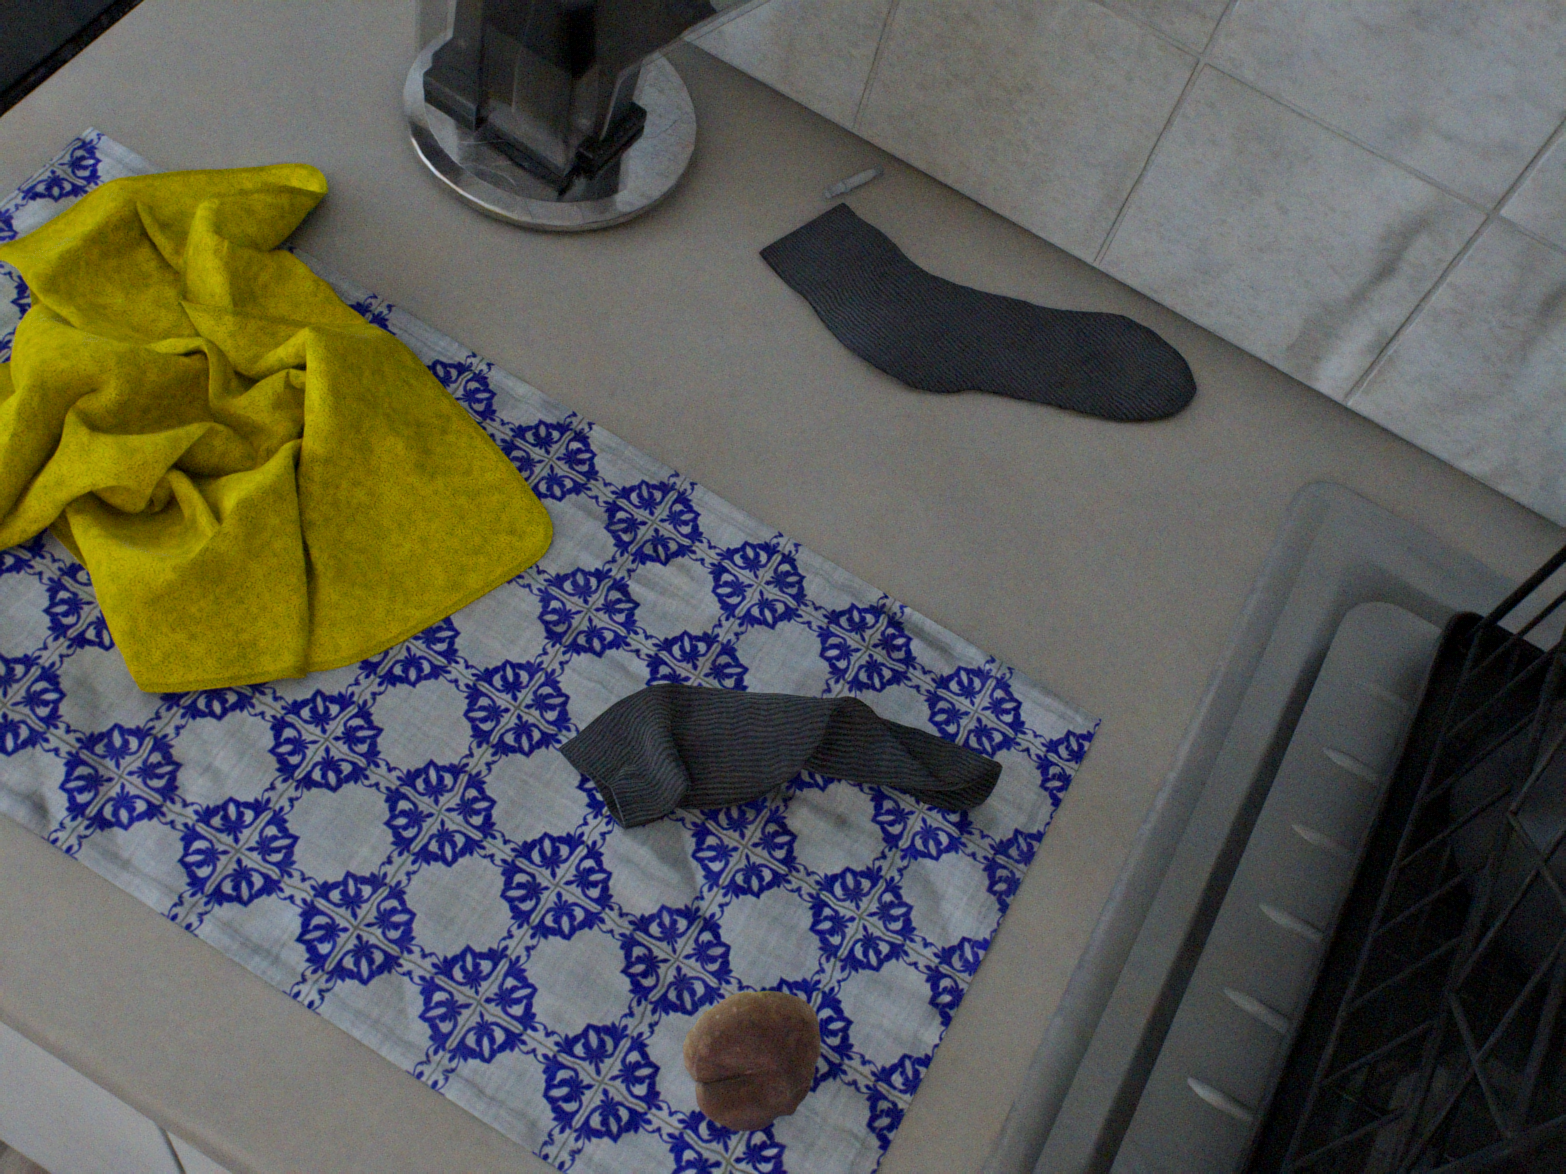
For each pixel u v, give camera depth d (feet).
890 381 2.888
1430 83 2.521
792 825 2.455
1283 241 2.851
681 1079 2.249
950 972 2.391
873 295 2.959
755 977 2.335
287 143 2.897
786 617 2.622
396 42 3.056
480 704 2.457
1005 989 2.397
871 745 2.482
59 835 2.254
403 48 3.052
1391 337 2.884
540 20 2.694
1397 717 2.761
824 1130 2.251
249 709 2.386
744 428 2.785
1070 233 3.062
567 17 2.693
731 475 2.735
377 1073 2.184
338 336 2.561
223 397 2.538
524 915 2.317
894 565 2.709
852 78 3.053
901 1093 2.294
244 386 2.630
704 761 2.437
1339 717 2.741
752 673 2.563
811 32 3.023
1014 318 2.994
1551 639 2.871
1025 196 3.052
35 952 2.179
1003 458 2.853
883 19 2.925
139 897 2.234
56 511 2.399
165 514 2.499
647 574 2.613
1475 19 2.419
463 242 2.864
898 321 2.932
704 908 2.370
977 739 2.580
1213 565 2.826
